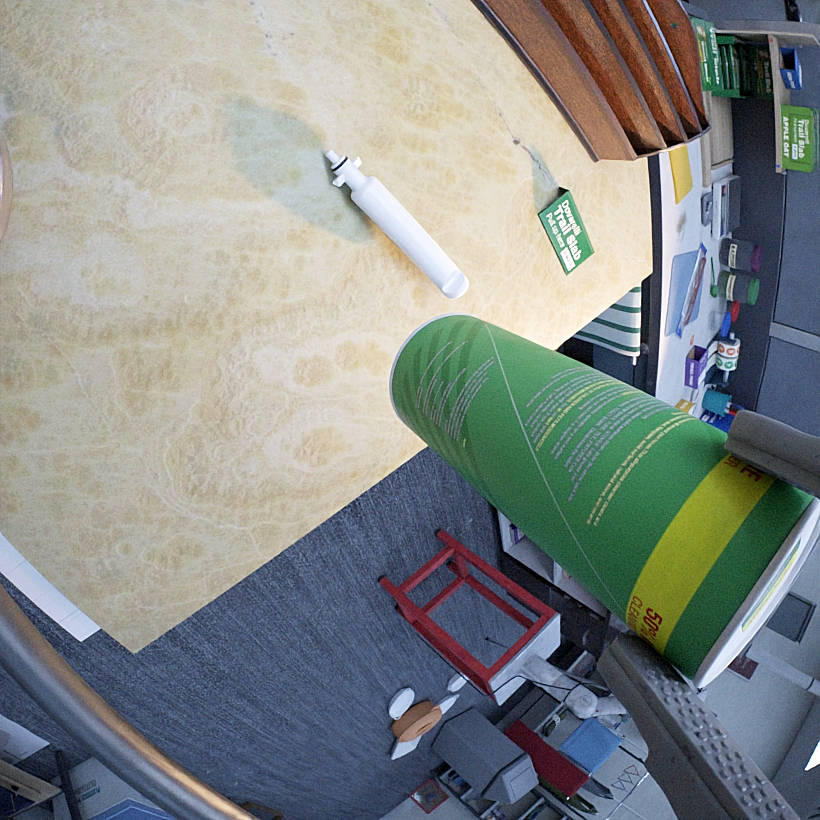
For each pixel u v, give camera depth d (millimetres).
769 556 81
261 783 1973
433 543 2128
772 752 2763
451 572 2316
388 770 2864
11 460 262
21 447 265
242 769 1834
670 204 817
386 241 418
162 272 303
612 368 1159
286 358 394
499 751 2846
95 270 270
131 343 304
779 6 1571
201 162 291
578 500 125
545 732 3444
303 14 286
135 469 334
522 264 546
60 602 314
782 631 3791
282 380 399
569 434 135
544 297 594
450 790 3197
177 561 382
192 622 1416
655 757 76
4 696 958
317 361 415
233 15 255
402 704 2538
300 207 354
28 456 271
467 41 386
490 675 1487
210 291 332
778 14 1614
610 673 104
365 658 2120
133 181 265
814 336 1066
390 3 323
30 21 164
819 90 705
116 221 268
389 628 2152
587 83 429
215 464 381
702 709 83
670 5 315
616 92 440
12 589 956
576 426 136
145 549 358
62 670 136
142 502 345
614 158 545
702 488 101
